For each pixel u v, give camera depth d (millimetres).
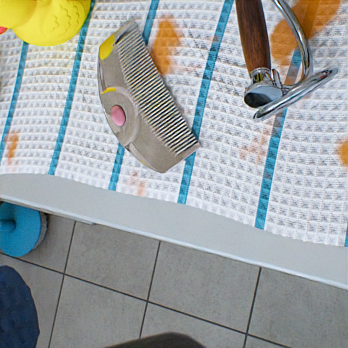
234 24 444
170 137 454
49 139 516
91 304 1540
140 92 472
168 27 471
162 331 1434
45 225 1622
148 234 463
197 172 444
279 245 411
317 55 410
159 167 456
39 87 529
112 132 485
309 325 1268
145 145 464
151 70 469
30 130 528
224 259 1376
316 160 402
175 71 464
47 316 1604
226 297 1364
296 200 406
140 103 471
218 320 1368
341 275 389
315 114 406
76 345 1549
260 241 418
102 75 492
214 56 449
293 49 419
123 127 476
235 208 427
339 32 404
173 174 454
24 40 508
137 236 1495
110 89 485
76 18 492
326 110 402
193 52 458
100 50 495
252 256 419
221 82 444
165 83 467
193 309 1401
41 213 1623
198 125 448
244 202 424
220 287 1374
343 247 390
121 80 481
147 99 469
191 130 451
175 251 1439
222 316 1364
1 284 117
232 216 427
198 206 441
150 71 470
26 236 1596
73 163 501
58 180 510
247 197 423
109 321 1508
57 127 513
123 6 494
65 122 510
